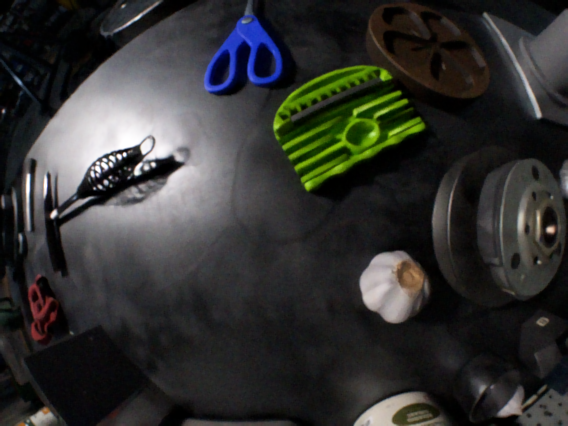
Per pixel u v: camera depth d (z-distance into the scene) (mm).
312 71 168
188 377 184
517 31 114
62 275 215
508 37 120
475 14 135
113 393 140
